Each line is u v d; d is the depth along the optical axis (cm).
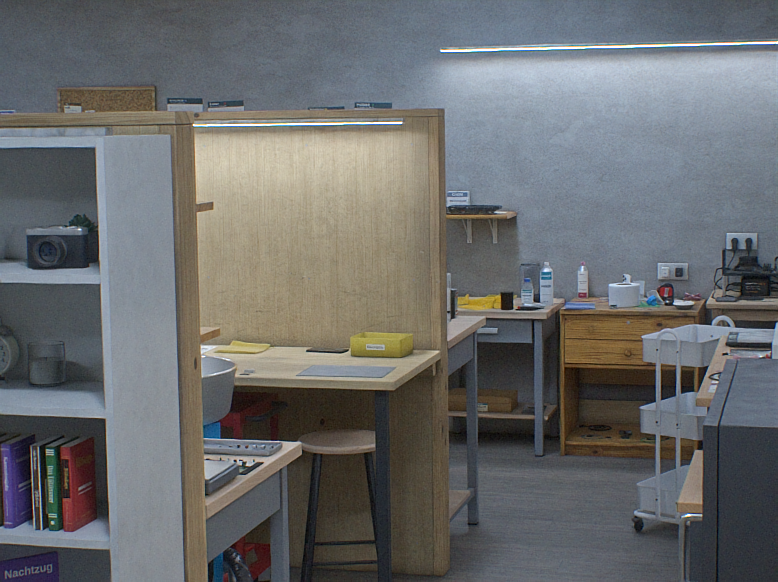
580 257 830.4
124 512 316.8
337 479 598.4
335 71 852.9
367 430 566.4
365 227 583.8
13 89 903.5
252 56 864.1
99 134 326.5
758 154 800.7
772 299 767.2
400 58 842.8
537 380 787.8
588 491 718.9
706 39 800.6
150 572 329.8
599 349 781.1
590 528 655.6
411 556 594.4
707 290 815.3
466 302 813.9
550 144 827.4
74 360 346.4
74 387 337.9
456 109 838.2
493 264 842.9
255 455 407.1
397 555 595.8
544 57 822.9
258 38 862.0
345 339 591.0
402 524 593.8
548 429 844.3
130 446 319.0
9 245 347.2
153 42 878.1
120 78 885.7
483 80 832.6
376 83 847.8
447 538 596.6
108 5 882.4
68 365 347.0
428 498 589.9
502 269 842.0
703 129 806.3
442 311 582.5
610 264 826.7
